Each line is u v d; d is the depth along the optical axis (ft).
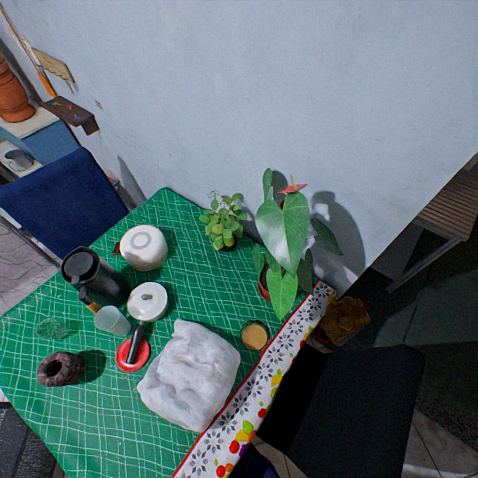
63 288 3.547
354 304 5.757
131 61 2.945
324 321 5.614
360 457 2.253
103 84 3.633
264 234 2.237
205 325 3.280
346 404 2.818
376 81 1.662
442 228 4.200
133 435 2.669
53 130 5.378
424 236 7.102
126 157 4.915
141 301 3.221
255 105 2.341
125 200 6.959
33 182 3.821
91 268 2.767
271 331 3.240
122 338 3.190
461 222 4.267
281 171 2.719
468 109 1.497
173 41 2.402
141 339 3.155
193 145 3.341
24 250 4.450
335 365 3.535
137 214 4.215
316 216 2.872
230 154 3.024
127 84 3.291
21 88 4.960
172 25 2.292
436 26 1.353
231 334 3.220
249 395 2.862
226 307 3.408
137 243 3.583
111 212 4.930
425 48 1.430
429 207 4.424
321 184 2.515
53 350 3.115
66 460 2.548
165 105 3.119
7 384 2.900
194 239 3.988
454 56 1.387
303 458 2.971
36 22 3.588
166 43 2.467
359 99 1.792
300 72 1.904
